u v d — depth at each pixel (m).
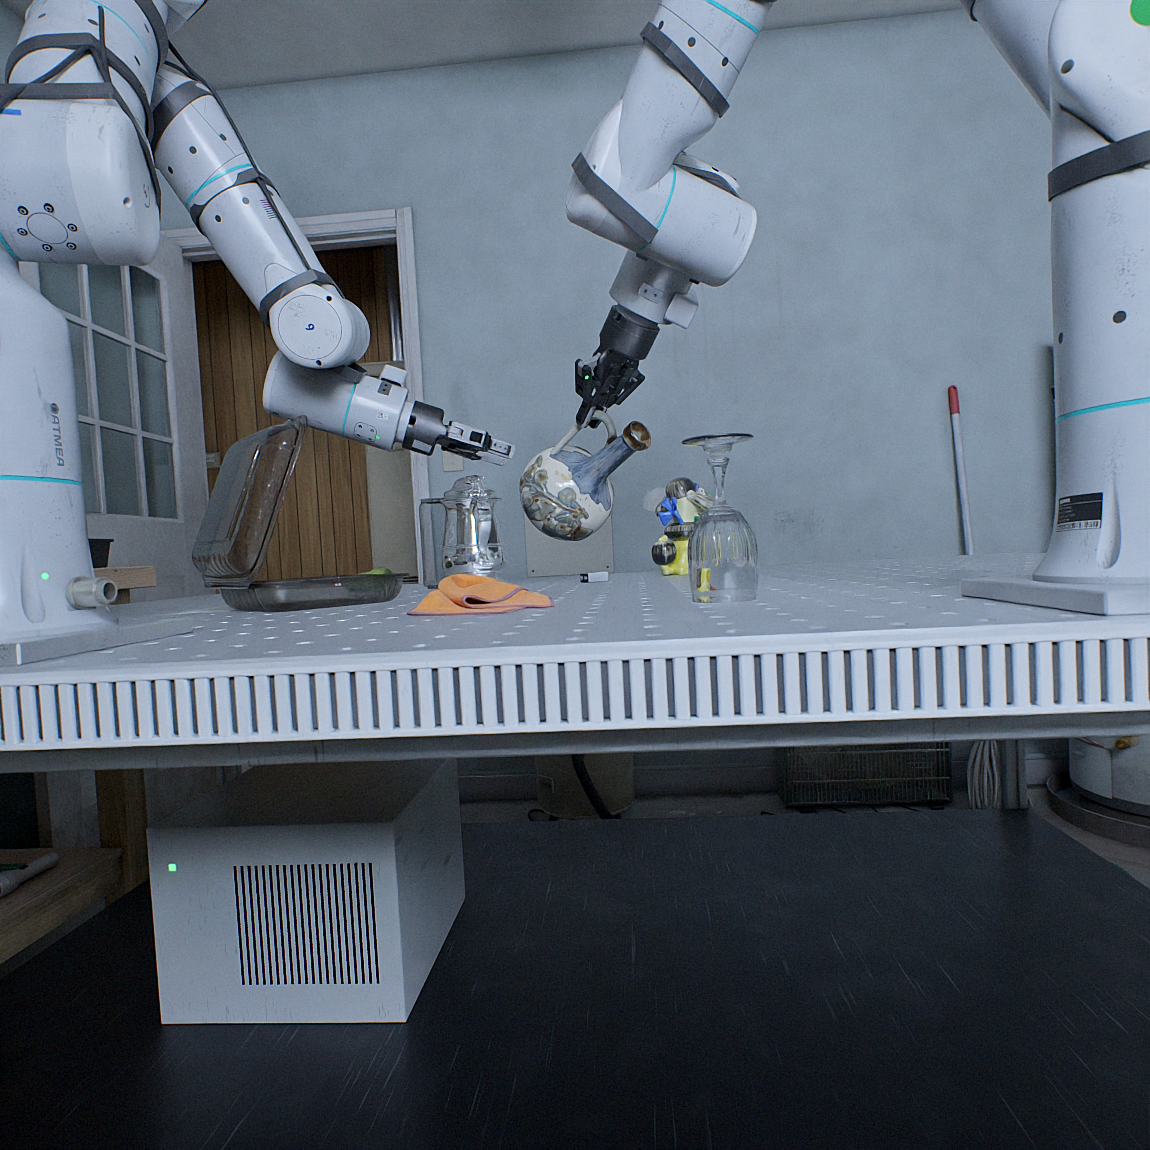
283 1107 0.861
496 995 1.058
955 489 2.464
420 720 0.439
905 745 2.319
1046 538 2.448
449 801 1.288
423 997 1.063
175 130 0.851
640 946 1.167
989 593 0.591
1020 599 0.544
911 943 1.134
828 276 2.466
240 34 2.333
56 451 0.590
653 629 0.512
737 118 2.466
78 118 0.566
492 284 2.553
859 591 0.760
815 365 2.481
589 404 1.086
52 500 0.585
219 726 0.447
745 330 2.494
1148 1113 0.784
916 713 0.415
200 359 3.955
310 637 0.589
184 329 2.614
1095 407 0.513
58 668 0.484
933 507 2.472
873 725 0.457
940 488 2.467
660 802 2.498
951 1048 0.899
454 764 1.335
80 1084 0.919
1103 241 0.501
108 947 1.255
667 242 0.848
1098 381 0.509
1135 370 0.491
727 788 2.554
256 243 0.896
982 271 2.427
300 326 0.920
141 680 0.449
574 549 2.567
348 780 1.196
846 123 2.440
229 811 1.074
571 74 2.502
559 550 2.571
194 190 0.876
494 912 1.304
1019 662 0.410
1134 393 0.492
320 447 3.925
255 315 3.921
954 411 2.420
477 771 2.632
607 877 1.419
